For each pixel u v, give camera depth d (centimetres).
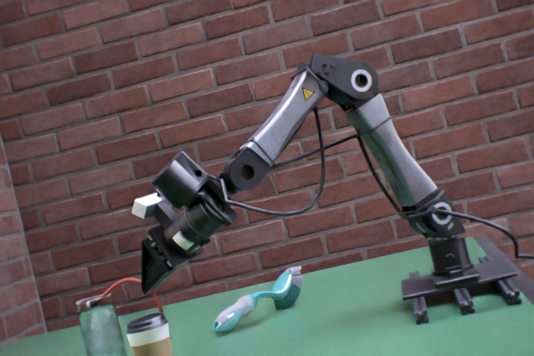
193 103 288.3
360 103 151.3
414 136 278.6
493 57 274.2
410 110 278.2
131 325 134.3
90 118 293.4
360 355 125.3
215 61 287.1
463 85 275.8
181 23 288.5
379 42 279.1
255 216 286.3
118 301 293.8
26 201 297.5
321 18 281.5
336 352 131.0
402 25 278.0
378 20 279.3
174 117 289.4
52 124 295.5
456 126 276.6
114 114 292.5
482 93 275.1
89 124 293.7
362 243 281.6
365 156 157.6
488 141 275.4
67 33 294.1
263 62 284.7
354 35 280.2
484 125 275.4
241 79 286.0
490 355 108.6
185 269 290.2
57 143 295.6
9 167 298.1
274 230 285.5
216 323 171.8
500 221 275.2
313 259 284.2
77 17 293.1
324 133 282.6
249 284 287.2
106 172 293.3
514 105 273.6
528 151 273.7
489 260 169.9
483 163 275.5
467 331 124.3
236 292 233.9
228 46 286.3
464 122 276.2
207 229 142.8
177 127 289.2
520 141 273.8
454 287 147.5
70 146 294.7
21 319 281.8
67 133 294.7
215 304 219.9
